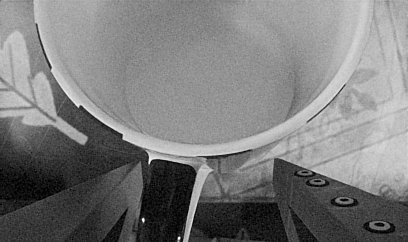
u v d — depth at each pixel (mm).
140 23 188
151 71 202
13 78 227
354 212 94
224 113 198
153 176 119
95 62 145
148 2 180
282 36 192
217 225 269
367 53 234
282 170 133
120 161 249
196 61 202
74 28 126
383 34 230
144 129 193
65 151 244
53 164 247
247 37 203
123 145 245
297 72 184
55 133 240
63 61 107
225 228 270
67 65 110
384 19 227
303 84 166
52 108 235
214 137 196
